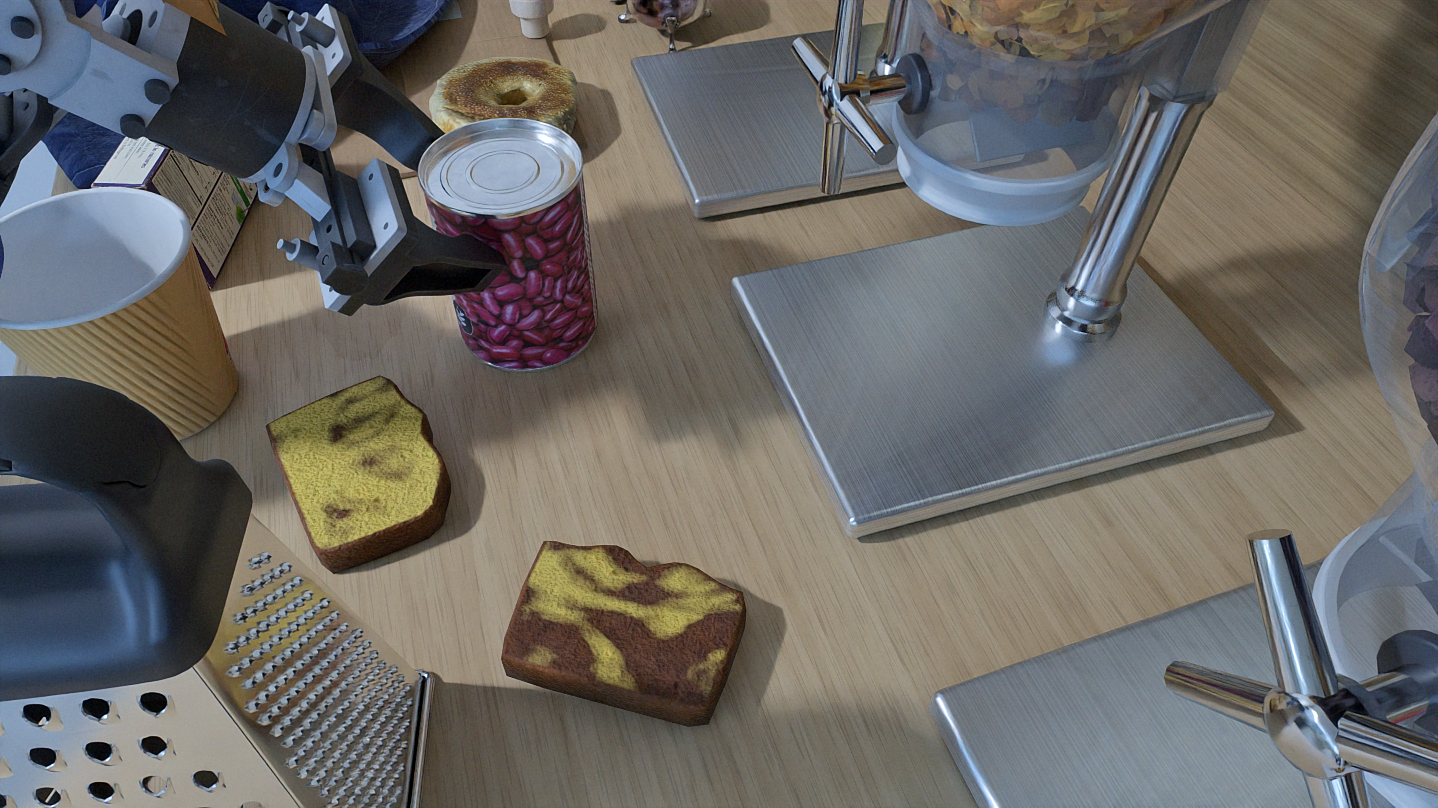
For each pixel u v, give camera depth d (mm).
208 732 238
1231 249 565
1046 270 524
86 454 188
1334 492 450
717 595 390
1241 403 462
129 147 492
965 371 473
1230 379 472
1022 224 375
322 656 288
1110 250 451
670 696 361
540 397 482
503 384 488
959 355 480
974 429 449
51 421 186
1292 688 195
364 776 310
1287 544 193
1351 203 567
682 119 617
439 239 387
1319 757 190
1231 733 355
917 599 409
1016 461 436
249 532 252
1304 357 507
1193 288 542
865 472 431
